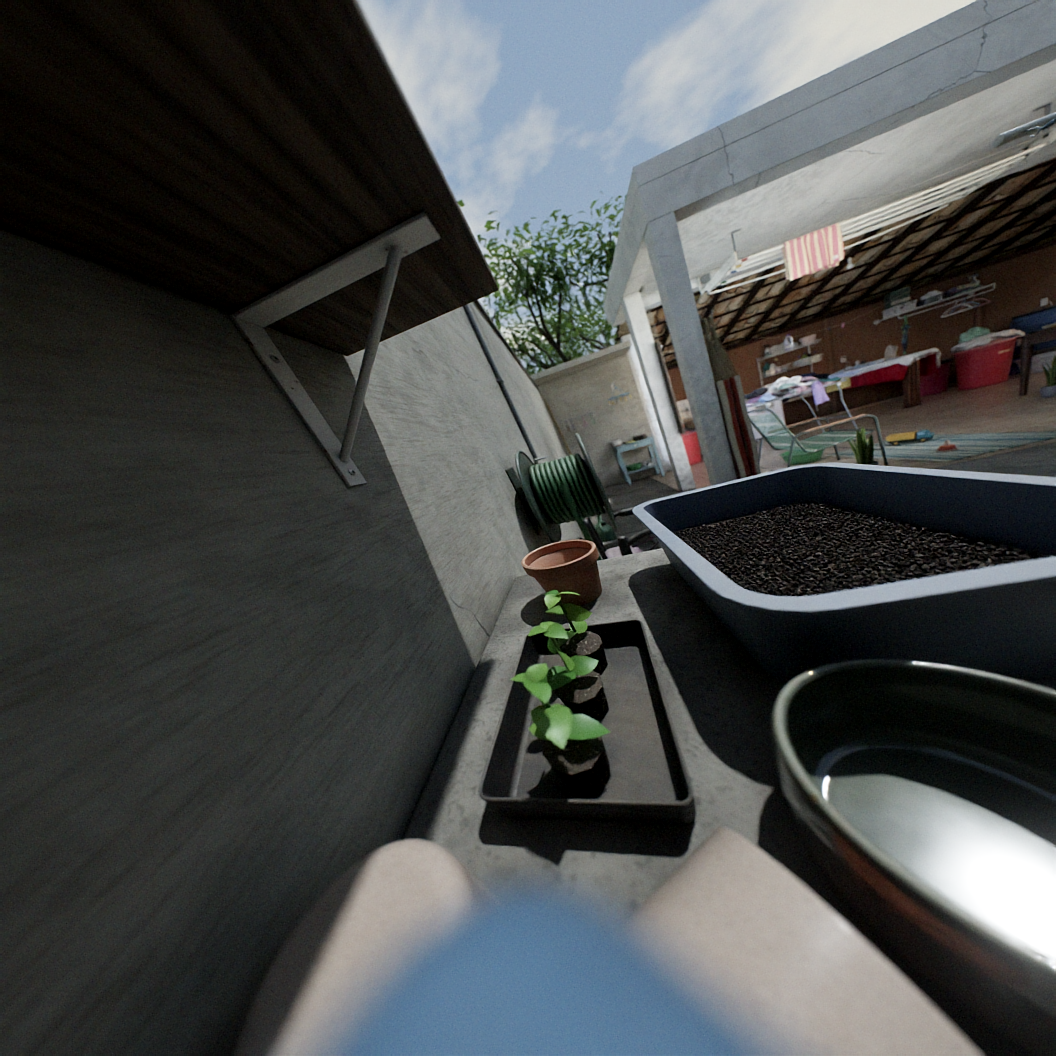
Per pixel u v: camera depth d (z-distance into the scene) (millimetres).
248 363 238
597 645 282
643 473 5214
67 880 102
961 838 132
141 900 113
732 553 334
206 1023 116
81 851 106
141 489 155
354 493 290
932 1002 105
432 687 289
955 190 2574
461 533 464
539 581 419
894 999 75
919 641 176
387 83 131
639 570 471
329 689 202
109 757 118
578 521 806
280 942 140
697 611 339
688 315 2082
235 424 211
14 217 139
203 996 117
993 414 3100
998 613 162
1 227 142
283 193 162
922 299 4806
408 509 361
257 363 245
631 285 2727
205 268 192
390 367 455
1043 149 2744
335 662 213
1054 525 208
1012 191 3517
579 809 172
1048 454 1965
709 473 2571
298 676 188
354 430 273
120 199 144
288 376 264
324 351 328
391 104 138
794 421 5858
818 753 173
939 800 144
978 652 177
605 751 202
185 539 163
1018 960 76
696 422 2416
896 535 277
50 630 116
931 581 153
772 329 5498
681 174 1815
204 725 144
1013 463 1981
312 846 164
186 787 132
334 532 252
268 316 247
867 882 101
